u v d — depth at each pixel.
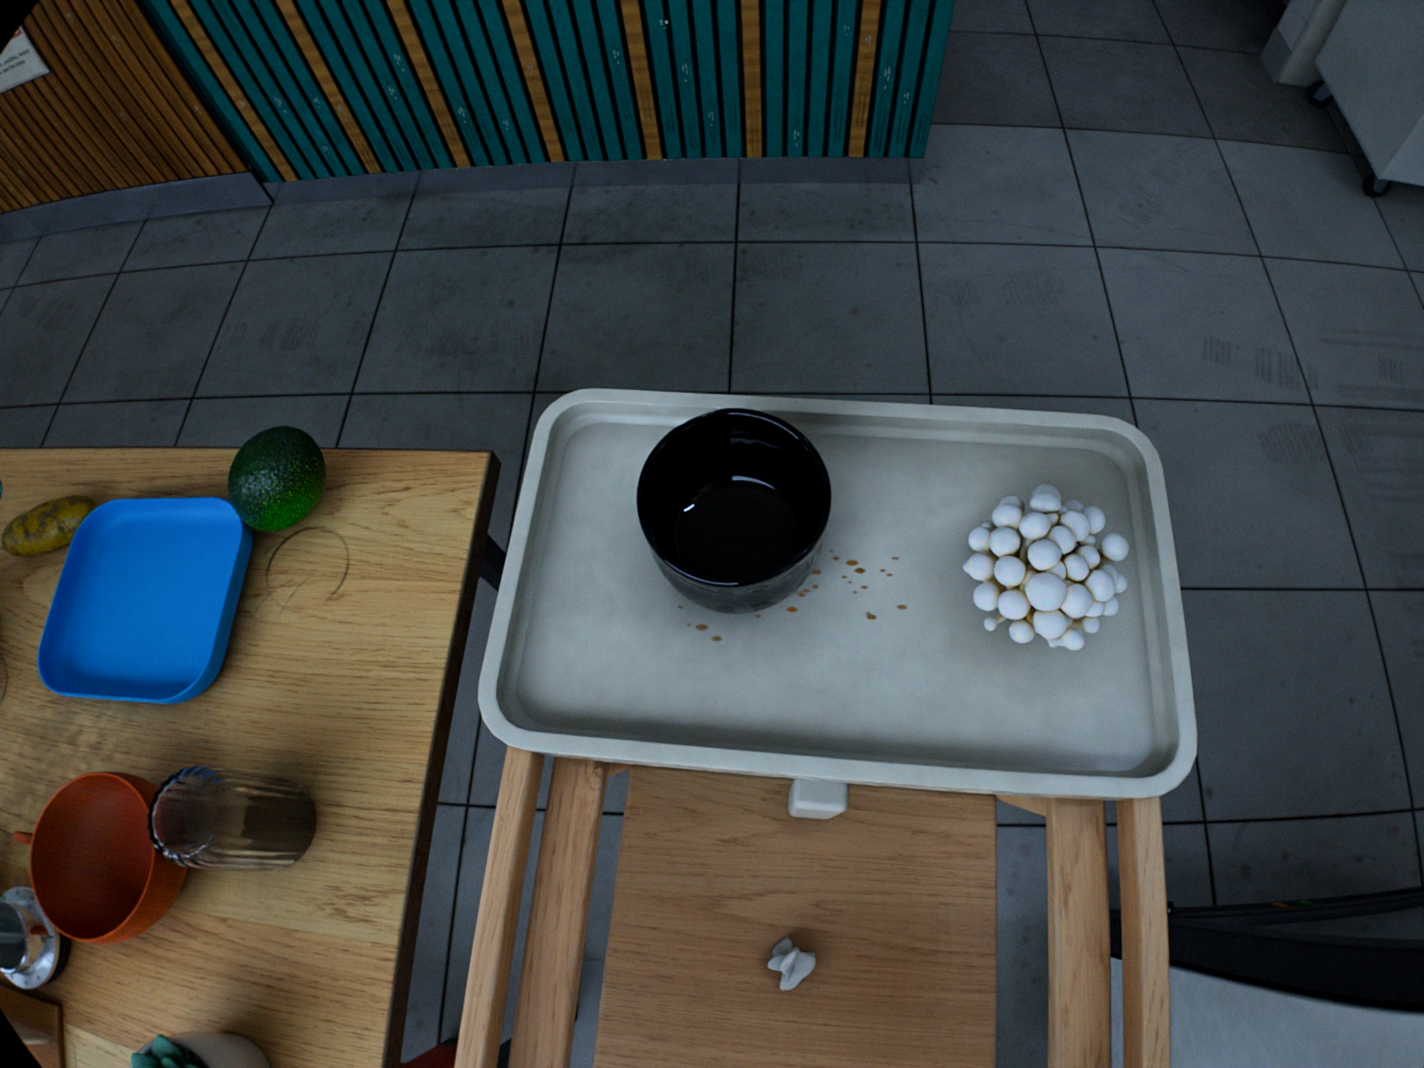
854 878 0.645
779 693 0.490
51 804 0.466
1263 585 1.278
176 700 0.529
